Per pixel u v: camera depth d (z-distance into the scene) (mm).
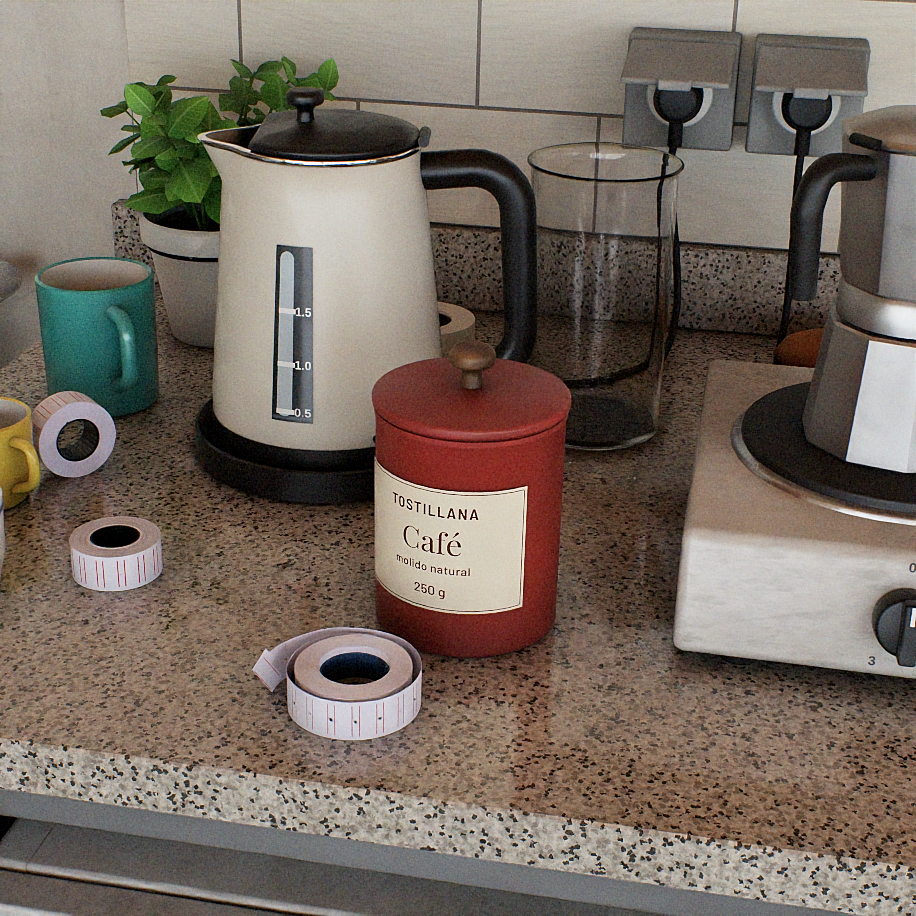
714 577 794
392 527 803
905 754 745
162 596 868
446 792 710
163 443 1058
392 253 950
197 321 1213
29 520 949
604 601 873
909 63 1183
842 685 799
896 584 777
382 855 759
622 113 1241
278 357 958
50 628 834
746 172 1241
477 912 820
